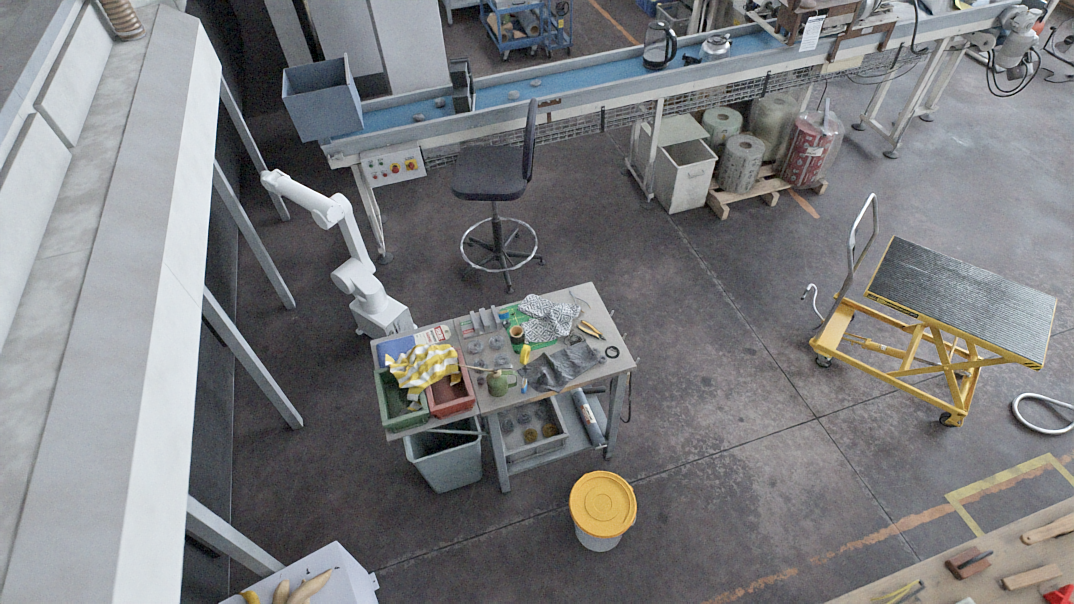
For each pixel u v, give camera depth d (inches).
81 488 47.69
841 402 113.99
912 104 156.07
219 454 96.80
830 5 121.43
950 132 173.85
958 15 137.21
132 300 62.36
